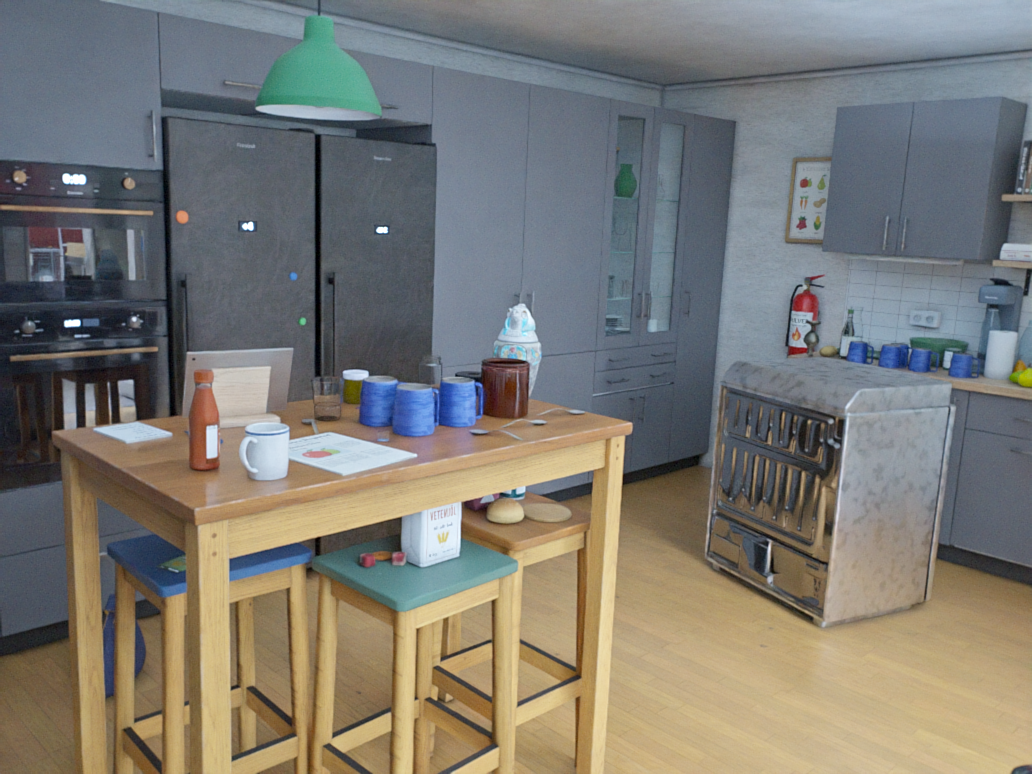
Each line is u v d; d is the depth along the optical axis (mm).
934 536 3854
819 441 3631
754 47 4643
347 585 2061
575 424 2353
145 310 3279
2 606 3109
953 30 4109
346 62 1936
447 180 4160
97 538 2111
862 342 4750
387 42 4504
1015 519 4201
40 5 2900
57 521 3187
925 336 4967
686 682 3203
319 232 3700
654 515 5013
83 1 2983
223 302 3445
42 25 2913
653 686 3165
